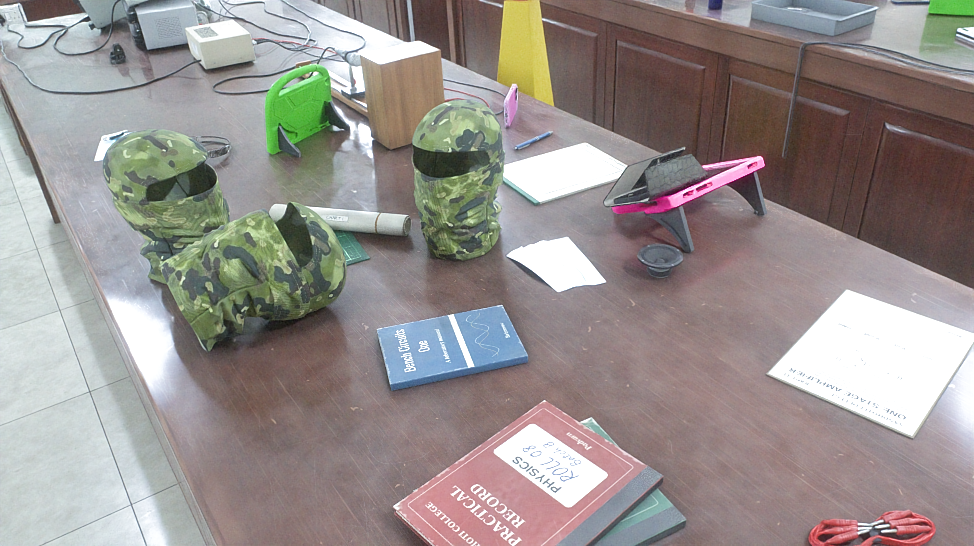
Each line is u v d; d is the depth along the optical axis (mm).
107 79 2606
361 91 2256
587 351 1263
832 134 2661
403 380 1201
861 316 1304
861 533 924
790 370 1196
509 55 2714
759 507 982
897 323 1283
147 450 2380
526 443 1059
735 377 1193
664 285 1414
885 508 972
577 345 1278
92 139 2152
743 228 1574
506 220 1649
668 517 959
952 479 1006
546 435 1070
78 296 3137
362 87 2417
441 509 970
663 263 1406
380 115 1962
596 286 1421
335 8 5802
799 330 1284
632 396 1167
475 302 1396
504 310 1347
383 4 5133
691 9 3014
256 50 2815
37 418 2527
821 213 2806
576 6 3508
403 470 1063
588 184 1762
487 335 1289
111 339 2877
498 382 1209
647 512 968
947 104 2289
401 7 4986
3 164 4323
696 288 1401
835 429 1091
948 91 2274
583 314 1350
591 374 1214
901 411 1110
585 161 1866
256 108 2301
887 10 2875
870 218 2647
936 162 2393
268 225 1259
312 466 1077
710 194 1706
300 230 1414
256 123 2197
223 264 1230
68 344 2863
